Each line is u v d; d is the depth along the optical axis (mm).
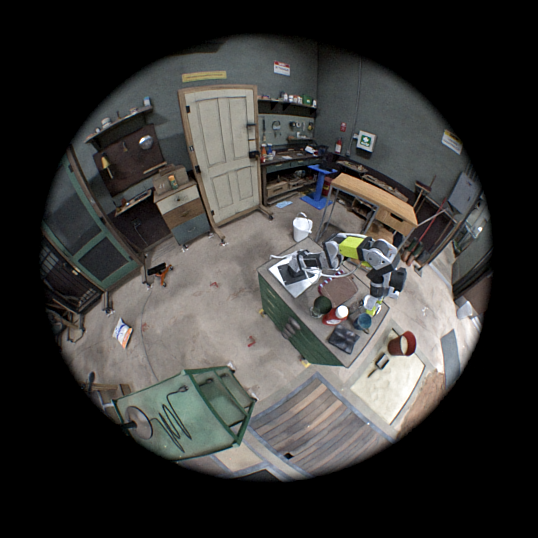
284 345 1291
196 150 1292
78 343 835
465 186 620
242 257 1988
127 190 1328
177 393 417
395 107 915
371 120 1429
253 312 1517
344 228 2355
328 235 2240
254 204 2424
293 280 776
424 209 1532
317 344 657
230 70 900
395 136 1292
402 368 926
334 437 586
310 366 1139
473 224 1421
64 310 982
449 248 2069
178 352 1193
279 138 2235
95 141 545
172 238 2277
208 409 389
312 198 2949
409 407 536
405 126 1024
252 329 1400
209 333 1358
